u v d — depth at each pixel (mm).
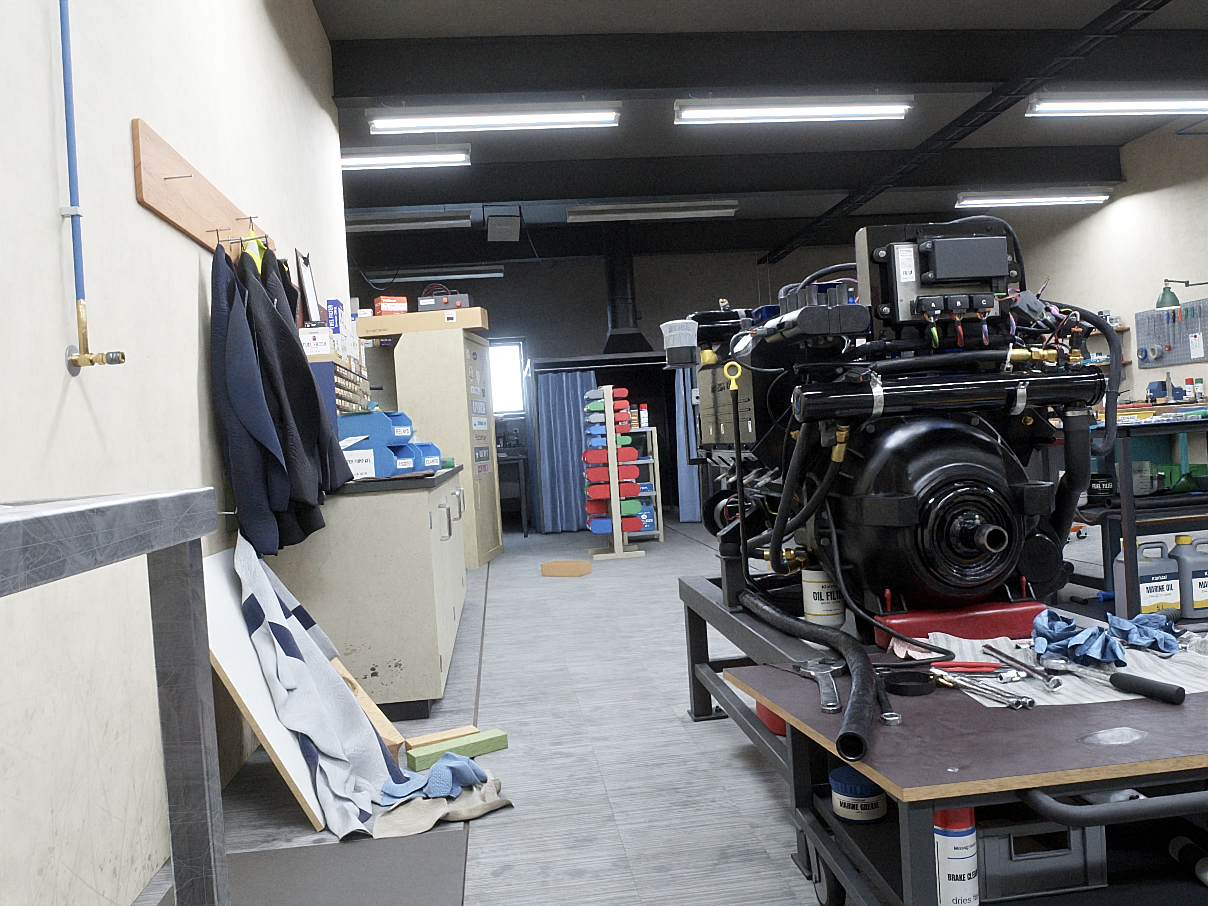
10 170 1630
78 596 1789
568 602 5280
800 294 1829
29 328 1666
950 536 1812
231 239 2857
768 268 11540
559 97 5662
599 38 5625
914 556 1820
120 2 2196
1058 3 5542
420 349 7099
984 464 1856
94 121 2008
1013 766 1201
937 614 1852
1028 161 8628
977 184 8490
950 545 1816
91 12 2022
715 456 2451
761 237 10907
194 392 2580
